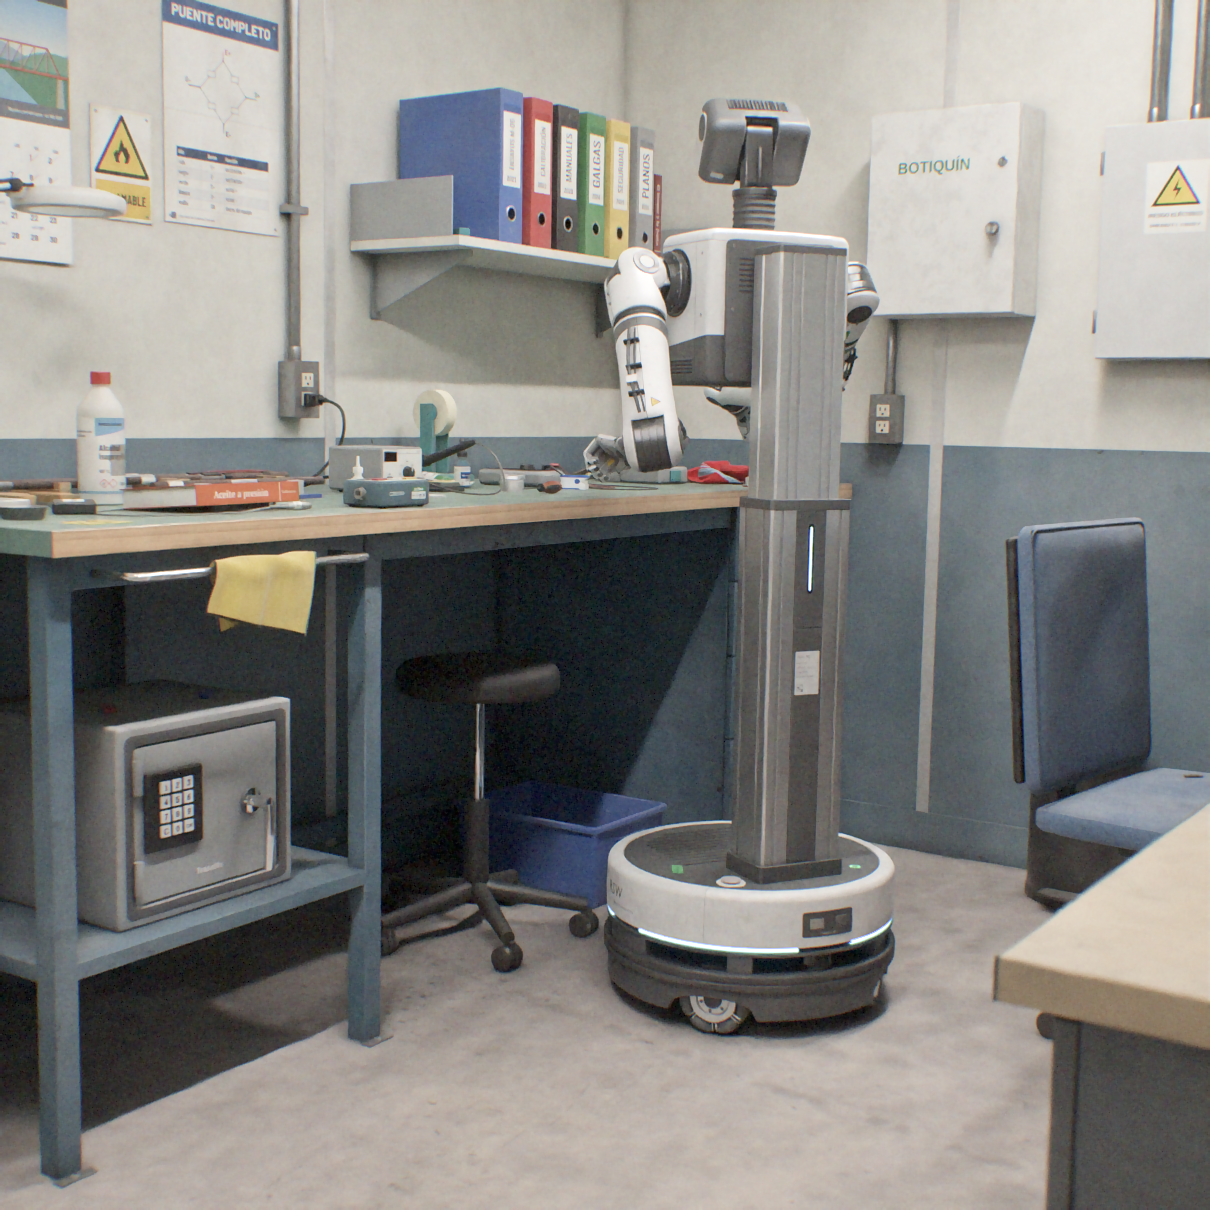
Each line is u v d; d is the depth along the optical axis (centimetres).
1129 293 356.7
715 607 371.8
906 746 406.0
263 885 261.7
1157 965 98.2
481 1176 229.6
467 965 316.9
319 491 322.4
